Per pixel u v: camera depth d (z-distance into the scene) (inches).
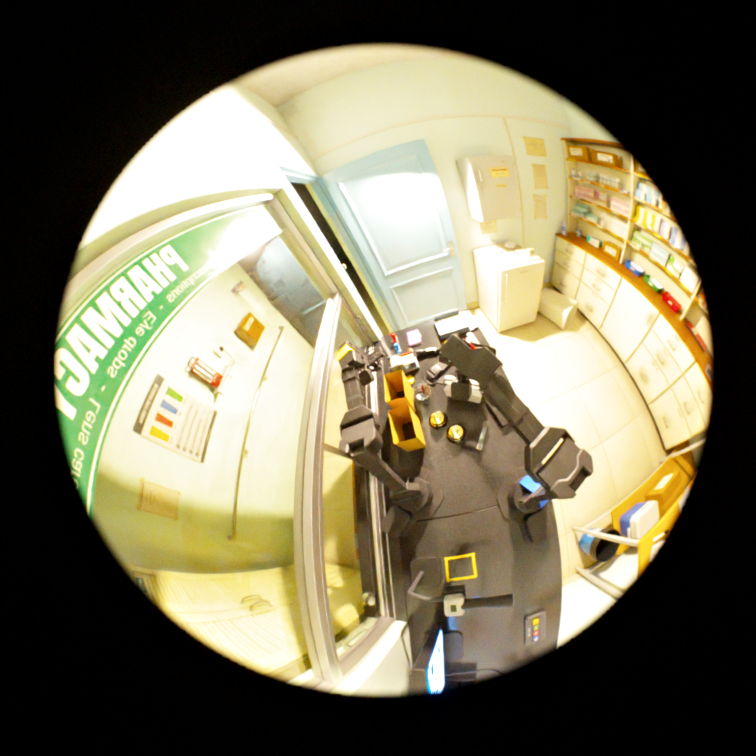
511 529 15.86
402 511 21.87
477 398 26.62
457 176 41.27
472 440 25.90
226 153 6.39
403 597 14.28
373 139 30.71
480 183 36.53
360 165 36.02
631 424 27.74
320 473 15.64
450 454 26.10
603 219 25.08
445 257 64.51
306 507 12.85
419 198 46.16
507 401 10.98
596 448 33.69
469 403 29.46
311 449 16.24
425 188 43.16
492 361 11.51
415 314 87.71
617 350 39.31
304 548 10.46
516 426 10.19
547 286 76.84
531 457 8.84
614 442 30.04
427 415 31.39
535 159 26.75
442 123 24.21
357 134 28.64
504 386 11.33
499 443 23.80
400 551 19.62
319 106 16.94
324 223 176.09
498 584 11.24
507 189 36.18
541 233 53.95
